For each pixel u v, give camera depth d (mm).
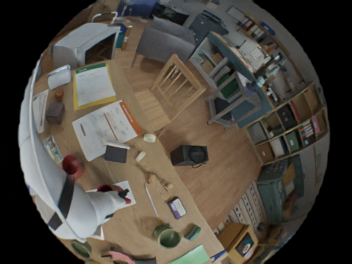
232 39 1996
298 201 1678
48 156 81
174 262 423
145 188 544
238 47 1876
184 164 1407
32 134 51
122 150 555
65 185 84
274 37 1124
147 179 555
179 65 847
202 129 1851
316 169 1219
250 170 2038
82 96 546
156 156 631
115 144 501
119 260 334
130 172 549
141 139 630
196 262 457
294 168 1690
